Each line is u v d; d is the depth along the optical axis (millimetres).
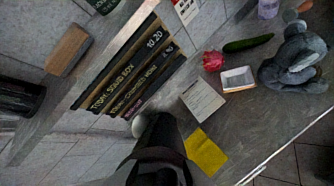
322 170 901
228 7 558
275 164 1032
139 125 627
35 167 545
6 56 295
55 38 319
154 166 110
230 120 496
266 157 406
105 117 579
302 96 414
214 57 532
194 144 531
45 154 530
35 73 342
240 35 604
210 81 598
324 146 936
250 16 613
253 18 601
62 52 239
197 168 96
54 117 243
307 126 384
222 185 437
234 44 546
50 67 240
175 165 111
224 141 481
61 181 705
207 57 530
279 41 508
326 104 380
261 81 490
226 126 496
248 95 495
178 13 420
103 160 800
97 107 464
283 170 997
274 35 502
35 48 311
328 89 389
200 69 650
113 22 236
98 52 222
